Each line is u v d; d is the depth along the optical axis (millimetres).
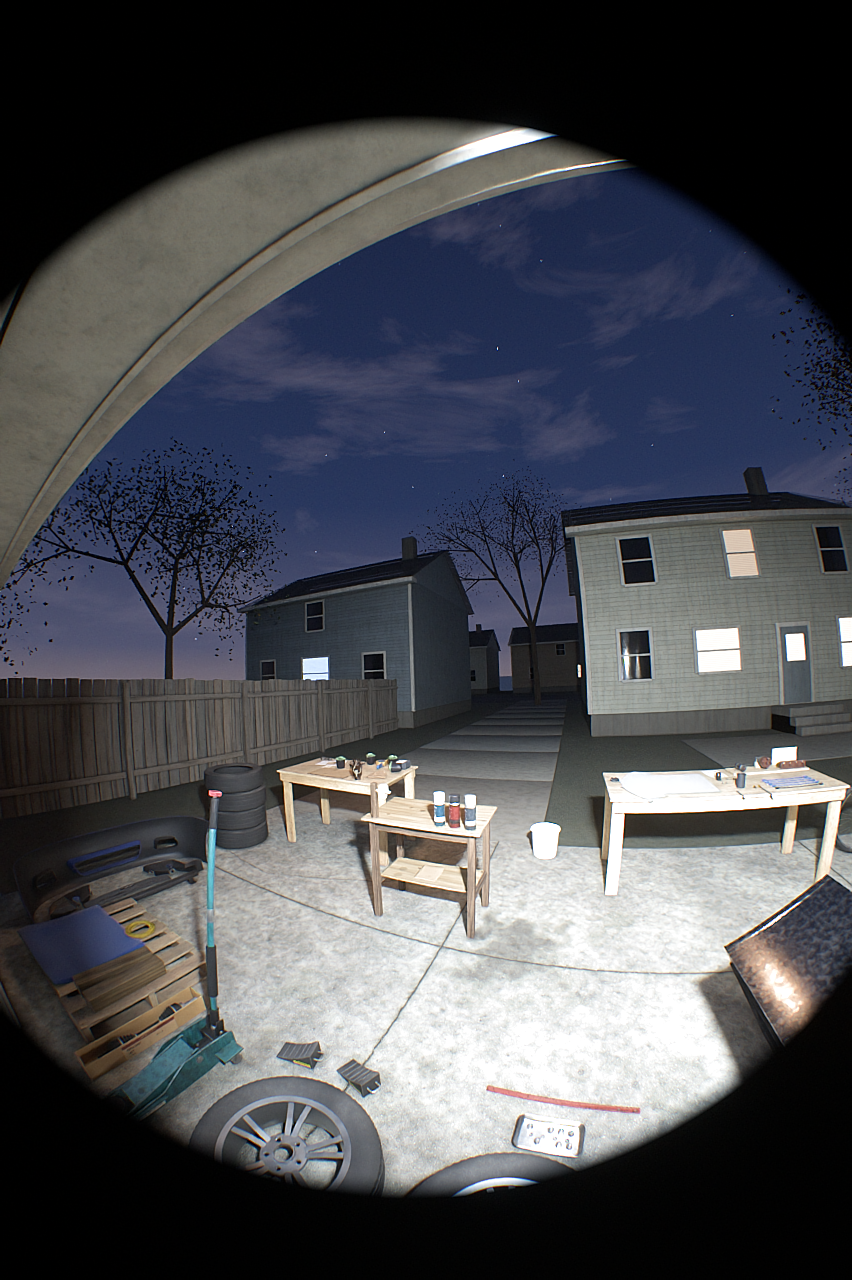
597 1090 797
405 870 2380
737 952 814
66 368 448
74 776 3823
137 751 4762
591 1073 885
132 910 1816
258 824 3441
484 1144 655
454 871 2335
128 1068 784
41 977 1079
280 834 3701
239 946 1814
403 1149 653
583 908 2129
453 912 2277
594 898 2226
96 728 4207
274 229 315
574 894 2326
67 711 3847
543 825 3199
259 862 3010
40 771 3397
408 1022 1308
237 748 6608
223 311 479
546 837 2955
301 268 421
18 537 1142
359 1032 1240
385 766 3721
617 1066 884
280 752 7656
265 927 2049
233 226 296
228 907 2233
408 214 338
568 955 1682
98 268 287
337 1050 1123
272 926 2069
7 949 1151
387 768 3629
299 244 374
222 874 2715
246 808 3339
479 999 1437
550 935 1899
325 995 1480
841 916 590
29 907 1551
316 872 2890
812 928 650
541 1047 1079
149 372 578
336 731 9584
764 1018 545
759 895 1700
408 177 254
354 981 1602
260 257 354
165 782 5141
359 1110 721
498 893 2481
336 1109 721
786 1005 508
